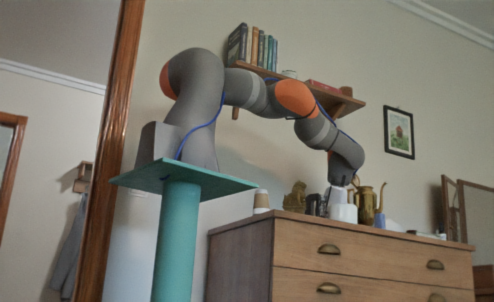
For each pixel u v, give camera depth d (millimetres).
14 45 4012
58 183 4242
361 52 2883
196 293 2026
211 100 1562
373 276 1825
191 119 1522
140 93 2137
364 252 1833
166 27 2286
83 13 3543
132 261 1934
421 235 2019
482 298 2243
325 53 2739
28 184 4121
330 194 2112
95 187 1961
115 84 2080
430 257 1992
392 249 1904
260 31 2317
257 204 1838
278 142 2426
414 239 1955
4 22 3702
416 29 3195
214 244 2052
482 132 3254
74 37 3852
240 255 1839
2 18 3653
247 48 2253
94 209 1915
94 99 4592
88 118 4518
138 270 1936
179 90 1612
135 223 1979
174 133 1500
